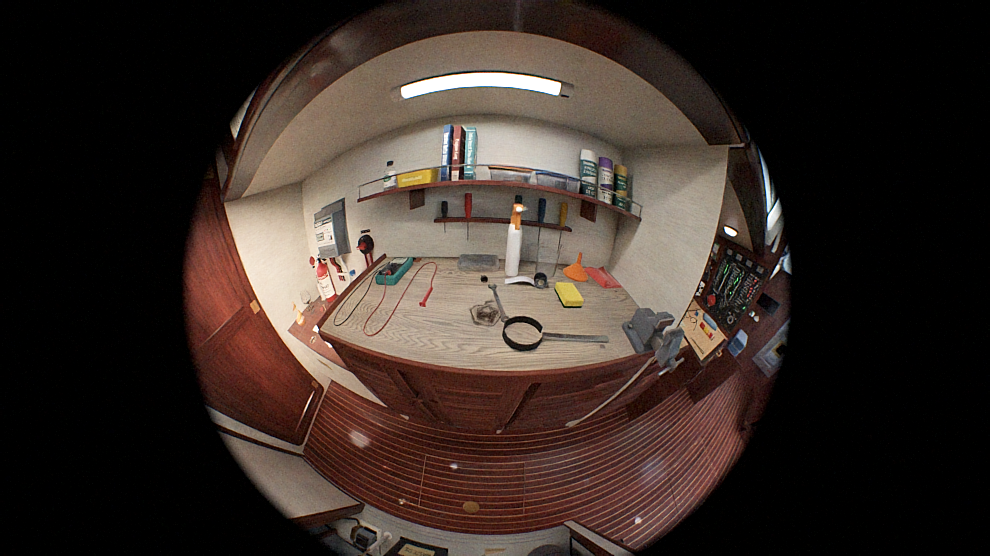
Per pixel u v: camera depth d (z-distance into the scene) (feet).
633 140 0.834
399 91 0.487
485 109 1.192
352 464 1.113
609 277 2.132
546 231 2.211
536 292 1.778
